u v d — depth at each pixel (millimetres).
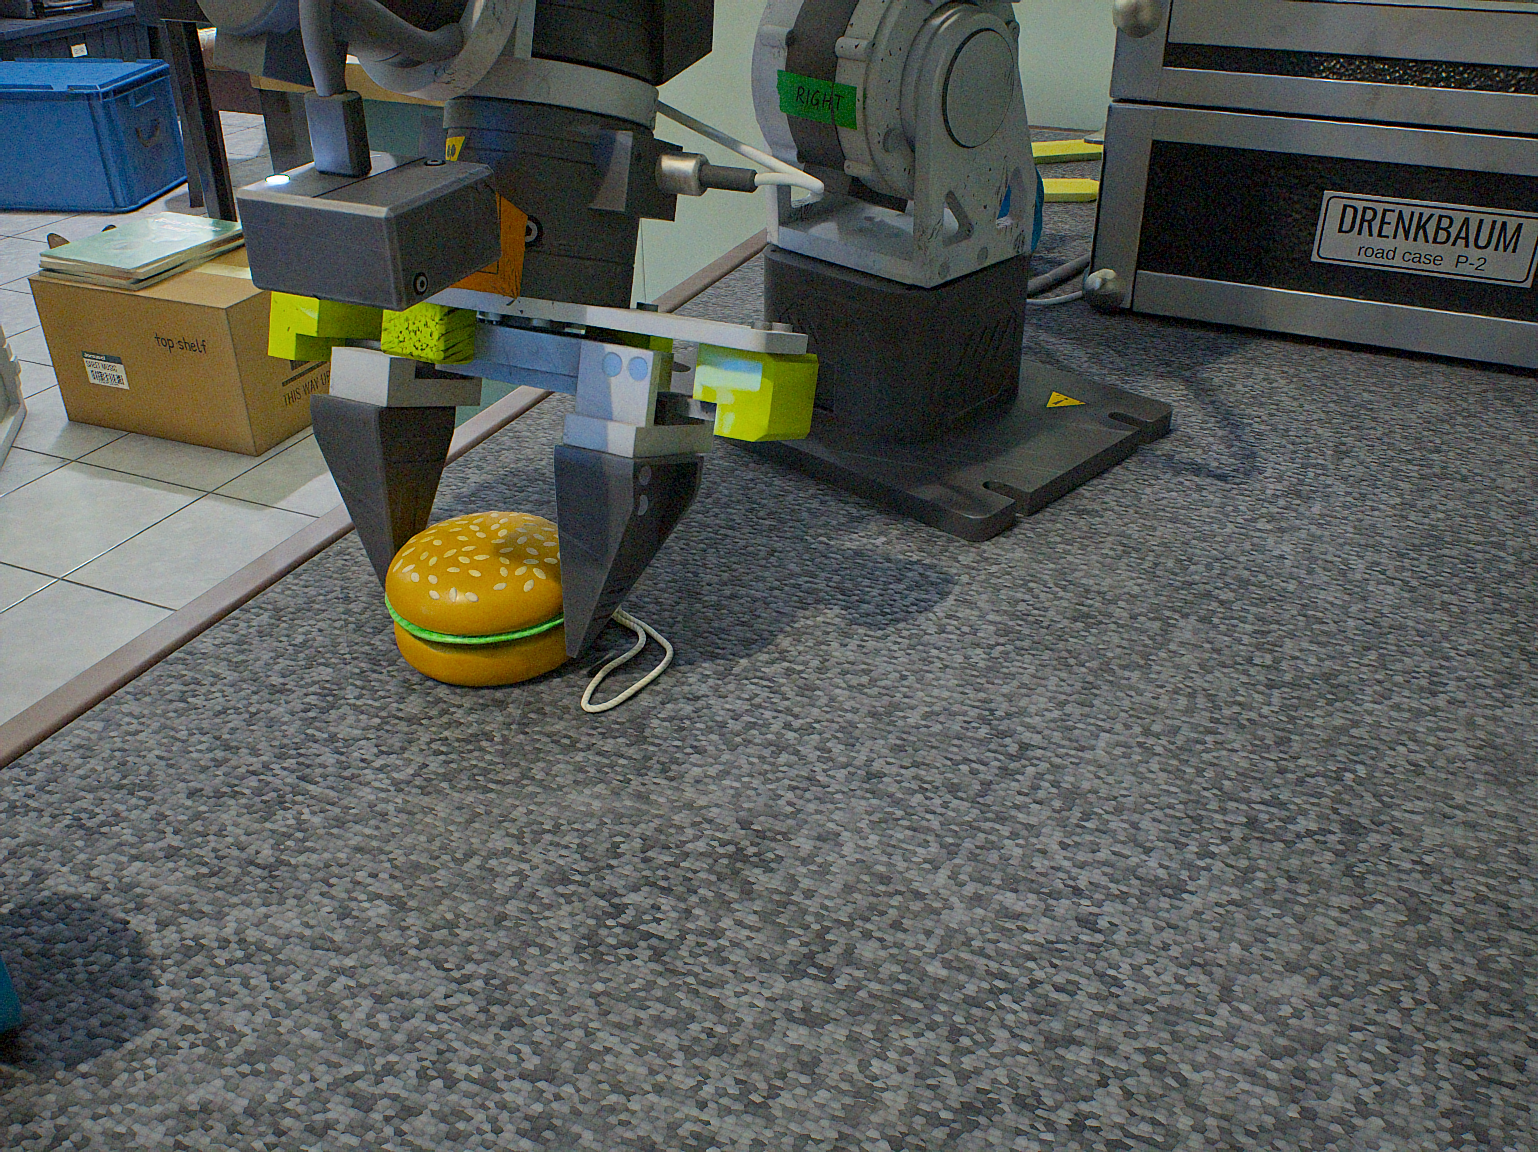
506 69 349
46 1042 277
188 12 2524
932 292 471
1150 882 316
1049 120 991
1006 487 472
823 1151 255
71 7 4304
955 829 332
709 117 1097
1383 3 534
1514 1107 262
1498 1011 282
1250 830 331
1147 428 518
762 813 337
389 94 1210
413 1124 260
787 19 453
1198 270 613
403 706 377
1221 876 317
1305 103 562
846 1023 281
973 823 334
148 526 2160
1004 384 525
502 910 309
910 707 375
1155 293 625
